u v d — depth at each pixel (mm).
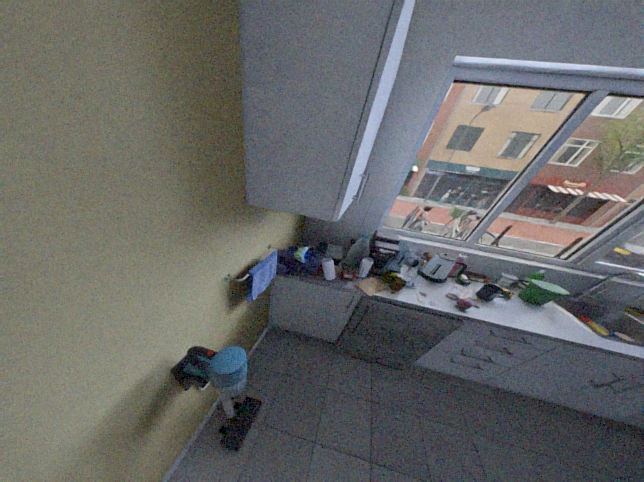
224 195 548
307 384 1265
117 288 360
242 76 455
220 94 422
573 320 1070
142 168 330
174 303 511
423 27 837
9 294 240
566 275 1309
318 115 465
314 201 595
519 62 841
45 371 302
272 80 446
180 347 601
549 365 1087
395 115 1030
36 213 238
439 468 983
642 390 1034
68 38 216
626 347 922
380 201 1311
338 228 1506
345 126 465
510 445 1114
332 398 1209
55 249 265
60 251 270
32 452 324
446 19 811
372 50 382
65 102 229
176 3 295
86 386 370
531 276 1289
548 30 769
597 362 995
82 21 221
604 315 1285
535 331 936
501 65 880
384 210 1420
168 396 632
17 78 196
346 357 1484
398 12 348
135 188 331
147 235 379
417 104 985
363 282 1094
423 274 1293
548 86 911
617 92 875
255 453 940
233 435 958
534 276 1274
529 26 773
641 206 1087
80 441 397
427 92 951
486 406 1295
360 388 1288
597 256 1251
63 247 272
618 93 882
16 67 193
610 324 1265
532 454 1090
